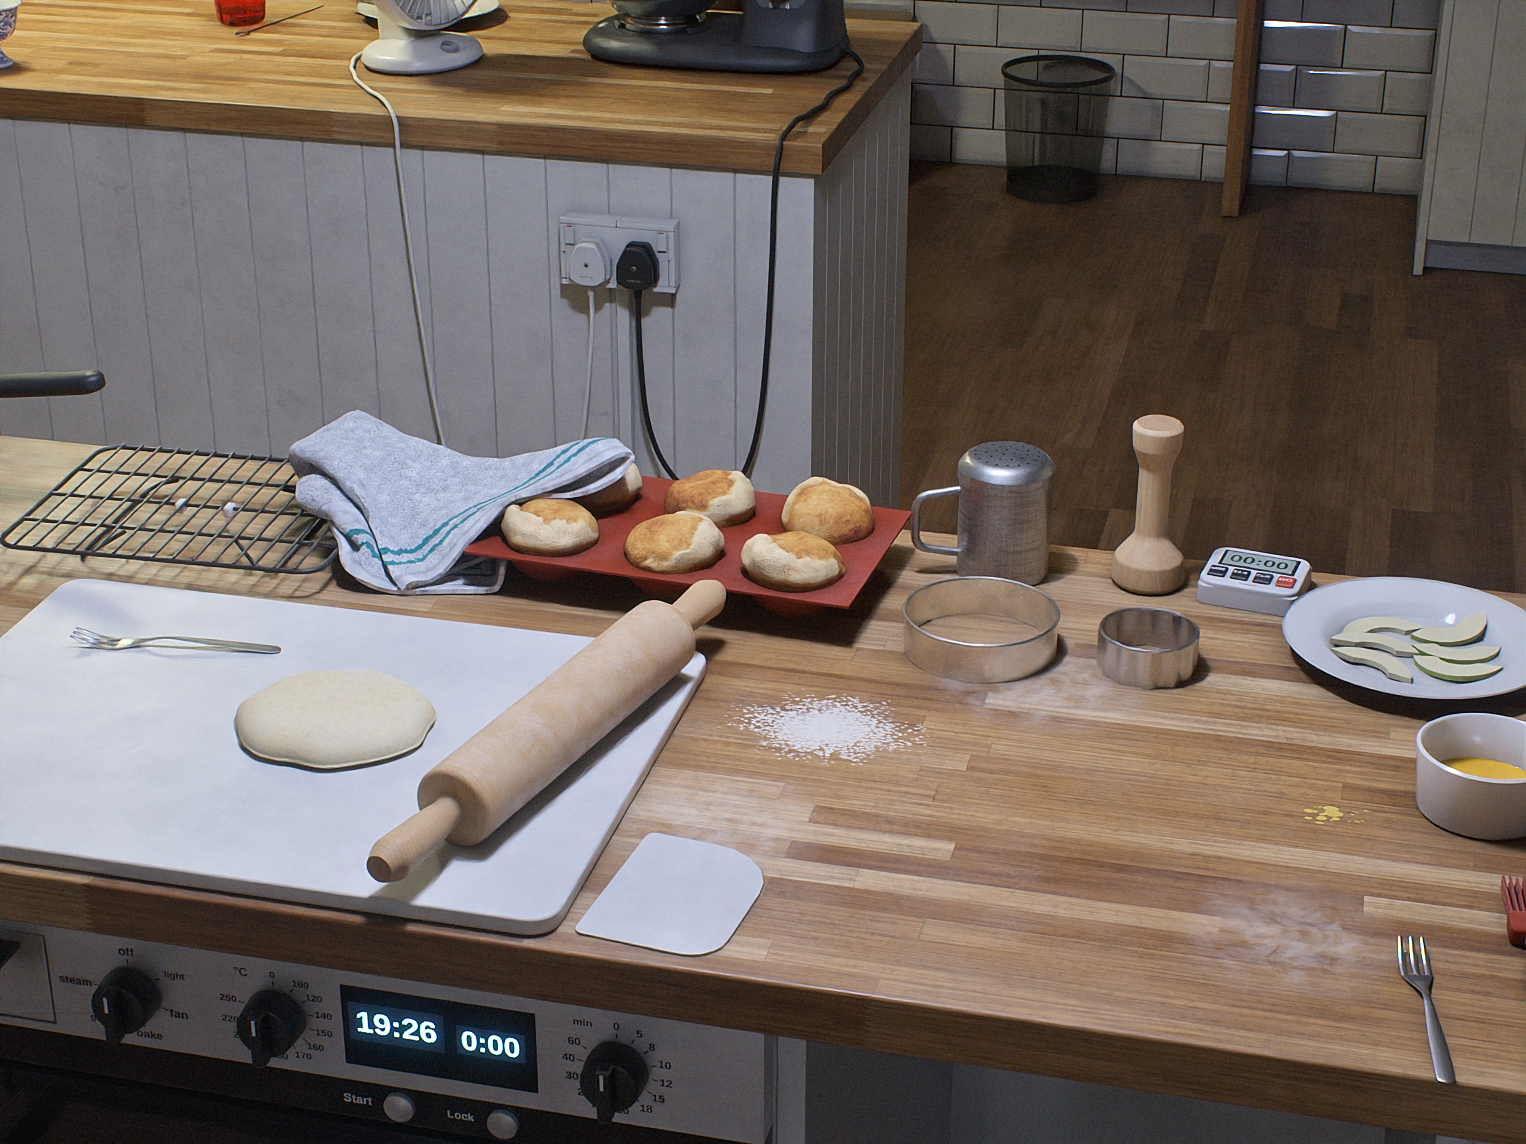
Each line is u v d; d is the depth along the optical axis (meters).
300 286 3.281
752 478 3.236
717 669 1.810
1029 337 5.074
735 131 3.068
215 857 1.560
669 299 3.161
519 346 3.239
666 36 3.351
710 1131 1.536
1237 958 1.484
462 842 1.565
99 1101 1.651
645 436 3.249
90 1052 1.635
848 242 3.289
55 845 1.573
